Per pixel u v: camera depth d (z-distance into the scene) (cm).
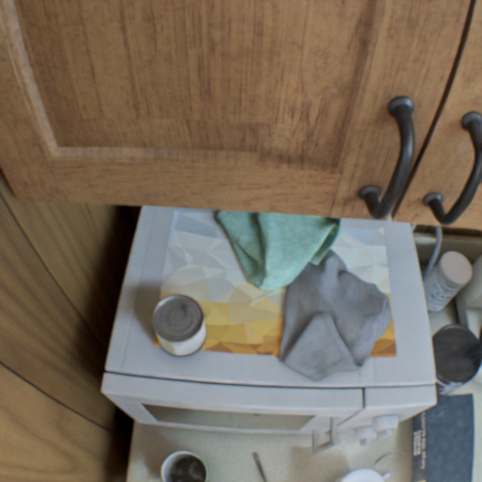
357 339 51.7
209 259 60.8
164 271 59.4
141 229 63.9
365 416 53.0
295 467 66.6
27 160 33.6
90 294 67.5
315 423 57.7
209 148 32.8
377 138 29.4
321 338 52.1
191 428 68.7
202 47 24.4
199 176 34.5
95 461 67.7
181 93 27.6
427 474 57.6
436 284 77.1
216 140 31.8
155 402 50.6
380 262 60.8
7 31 22.5
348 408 48.3
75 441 58.9
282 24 22.6
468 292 80.0
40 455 45.5
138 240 62.7
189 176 34.5
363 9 21.5
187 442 69.3
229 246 62.2
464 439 60.8
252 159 32.9
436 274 76.7
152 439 69.4
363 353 51.2
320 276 56.6
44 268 49.9
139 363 51.3
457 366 63.3
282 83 26.3
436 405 65.7
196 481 64.3
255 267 59.3
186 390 49.6
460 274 73.5
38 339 48.2
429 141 29.0
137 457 67.1
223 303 56.6
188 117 29.4
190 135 31.4
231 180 34.6
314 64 25.0
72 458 56.7
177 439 69.6
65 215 55.7
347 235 63.7
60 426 53.5
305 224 63.0
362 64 24.6
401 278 59.3
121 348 52.4
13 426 39.6
